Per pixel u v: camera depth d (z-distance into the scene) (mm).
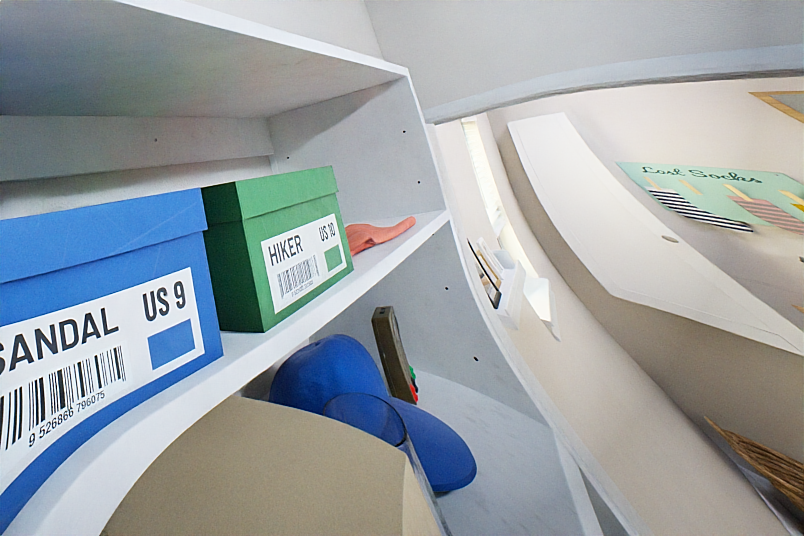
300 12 1406
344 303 380
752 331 3071
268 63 535
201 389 240
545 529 532
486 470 565
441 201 725
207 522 362
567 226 3327
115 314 236
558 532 534
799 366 3171
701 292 3115
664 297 3165
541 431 629
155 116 745
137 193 683
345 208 849
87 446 197
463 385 681
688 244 3245
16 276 203
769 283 3168
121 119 686
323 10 1563
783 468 3205
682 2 1343
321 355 612
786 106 3139
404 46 1841
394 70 740
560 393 1963
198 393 237
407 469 387
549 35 1468
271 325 319
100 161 631
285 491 371
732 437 3207
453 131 2504
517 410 650
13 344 192
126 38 372
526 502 548
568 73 1416
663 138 3276
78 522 180
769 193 3143
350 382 577
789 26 1289
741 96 3193
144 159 693
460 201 2135
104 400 212
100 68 438
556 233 3500
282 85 678
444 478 524
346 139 862
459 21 1690
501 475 565
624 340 3382
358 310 802
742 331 3081
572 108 3486
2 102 495
